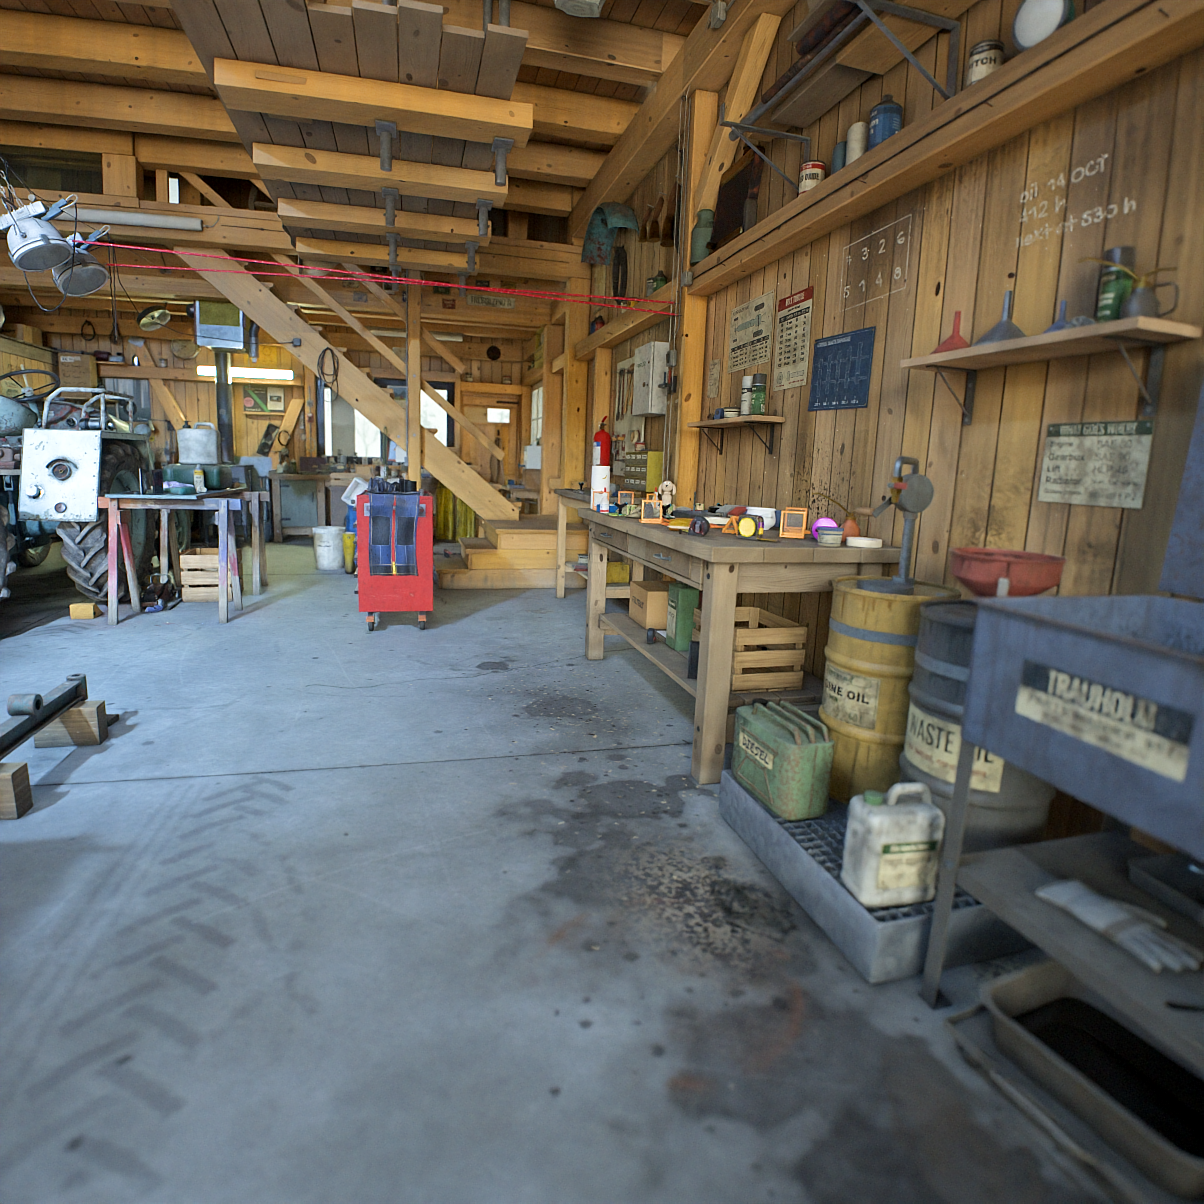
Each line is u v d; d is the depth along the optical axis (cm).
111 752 252.2
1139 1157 101.1
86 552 449.4
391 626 464.1
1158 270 149.1
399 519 428.2
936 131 207.5
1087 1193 104.8
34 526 473.8
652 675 378.3
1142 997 103.2
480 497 694.0
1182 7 136.3
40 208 349.9
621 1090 123.4
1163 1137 105.5
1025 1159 110.9
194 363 879.4
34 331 777.9
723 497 389.9
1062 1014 132.4
